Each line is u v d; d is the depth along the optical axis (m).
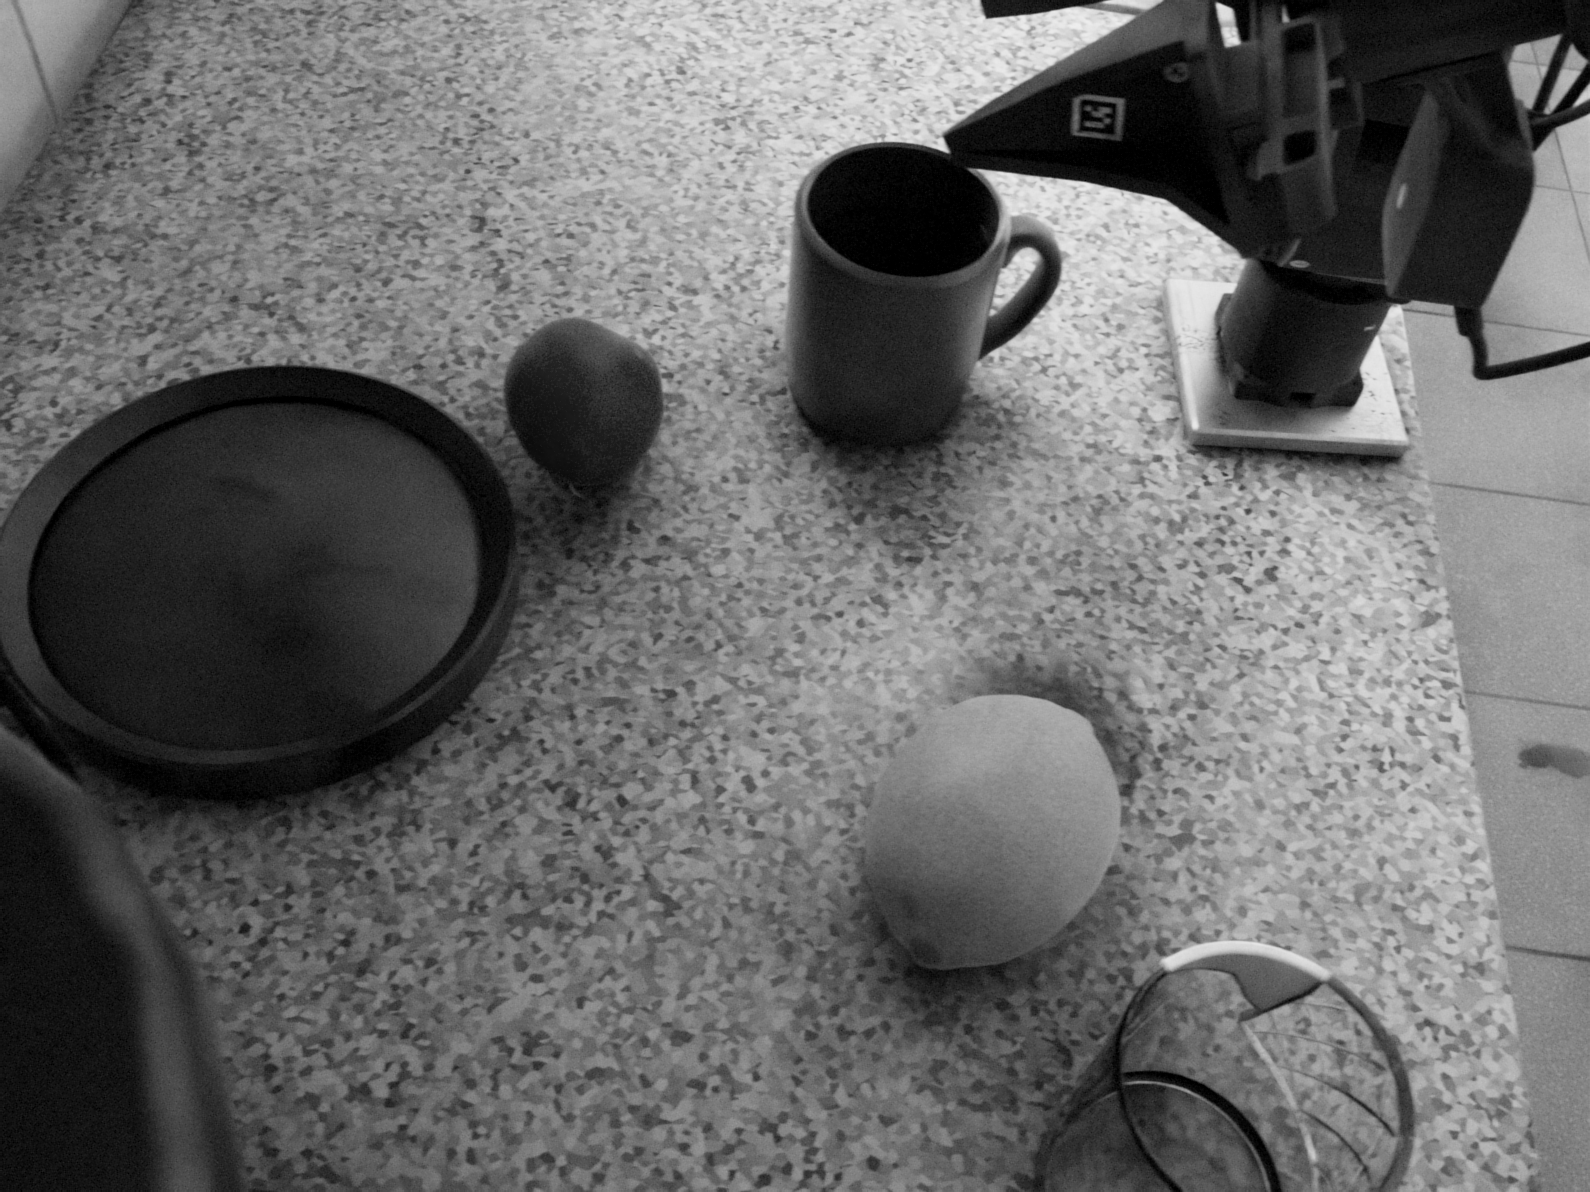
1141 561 0.624
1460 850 0.559
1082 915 0.532
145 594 0.557
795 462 0.639
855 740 0.565
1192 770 0.569
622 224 0.714
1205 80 0.350
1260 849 0.552
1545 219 2.216
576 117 0.755
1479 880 0.552
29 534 0.566
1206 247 0.738
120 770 0.523
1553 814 1.642
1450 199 0.418
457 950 0.507
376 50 0.773
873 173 0.623
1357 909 0.542
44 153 0.710
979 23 0.827
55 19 0.710
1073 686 0.585
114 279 0.668
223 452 0.598
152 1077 0.147
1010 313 0.650
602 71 0.778
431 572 0.573
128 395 0.631
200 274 0.674
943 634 0.595
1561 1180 1.416
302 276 0.678
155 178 0.706
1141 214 0.748
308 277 0.678
